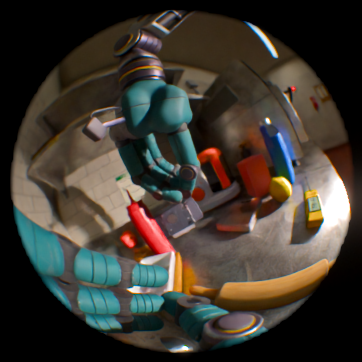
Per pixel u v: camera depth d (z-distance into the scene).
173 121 0.126
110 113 0.268
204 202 0.420
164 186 0.219
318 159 0.163
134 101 0.104
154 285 0.064
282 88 1.127
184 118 0.137
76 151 0.298
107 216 0.457
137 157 0.193
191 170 0.186
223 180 0.376
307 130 1.158
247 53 0.651
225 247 0.189
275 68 0.801
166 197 0.205
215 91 0.417
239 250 0.159
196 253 0.215
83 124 0.220
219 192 0.417
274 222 0.162
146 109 0.119
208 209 0.409
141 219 0.216
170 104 0.117
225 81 0.337
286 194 0.172
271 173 0.396
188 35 0.380
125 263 0.060
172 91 0.113
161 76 0.113
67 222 0.334
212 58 0.921
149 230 0.219
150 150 0.239
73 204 0.376
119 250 0.390
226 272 0.126
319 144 0.938
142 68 0.087
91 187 0.443
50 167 0.208
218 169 0.373
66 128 0.198
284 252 0.087
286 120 0.229
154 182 0.209
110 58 0.396
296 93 0.846
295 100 1.019
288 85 0.894
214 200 0.405
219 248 0.196
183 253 0.236
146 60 0.080
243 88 0.298
